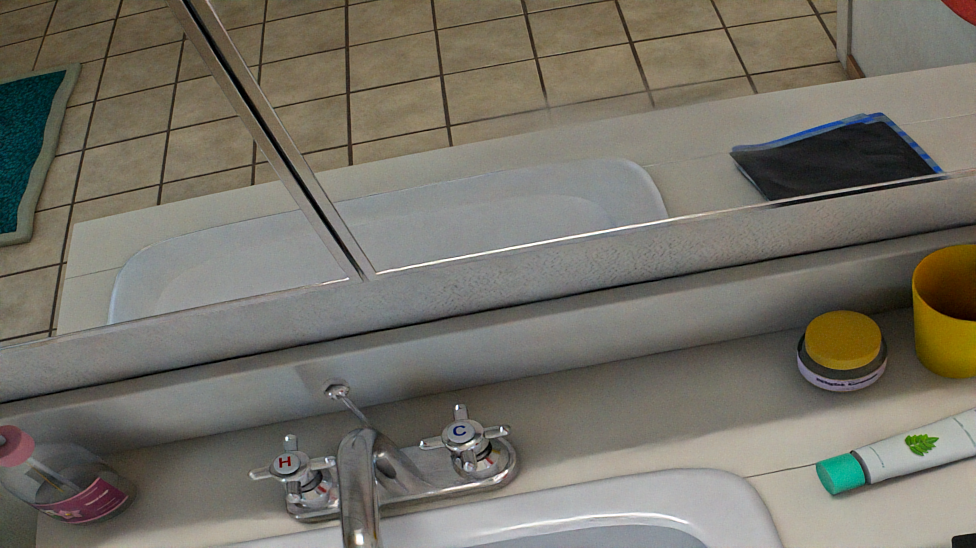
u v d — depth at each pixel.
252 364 0.753
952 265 0.788
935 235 0.802
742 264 0.796
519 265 0.738
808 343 0.788
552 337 0.795
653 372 0.841
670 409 0.819
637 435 0.806
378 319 0.759
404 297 0.742
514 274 0.746
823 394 0.823
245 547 0.743
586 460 0.795
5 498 0.877
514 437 0.809
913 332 0.855
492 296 0.765
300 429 0.819
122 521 0.772
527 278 0.754
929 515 0.757
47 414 0.737
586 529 0.755
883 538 0.747
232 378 0.750
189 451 0.809
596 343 0.816
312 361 0.754
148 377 0.749
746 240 0.769
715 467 0.787
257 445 0.811
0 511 0.897
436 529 0.749
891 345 0.848
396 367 0.786
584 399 0.828
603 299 0.777
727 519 0.748
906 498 0.766
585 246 0.735
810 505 0.766
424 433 0.813
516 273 0.746
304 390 0.787
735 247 0.774
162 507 0.779
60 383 0.739
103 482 0.738
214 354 0.752
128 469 0.800
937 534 0.748
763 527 0.743
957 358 0.788
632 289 0.781
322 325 0.750
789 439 0.800
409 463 0.761
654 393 0.829
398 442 0.809
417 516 0.757
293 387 0.780
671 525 0.751
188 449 0.810
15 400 0.744
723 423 0.810
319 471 0.778
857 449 0.765
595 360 0.839
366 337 0.764
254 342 0.750
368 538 0.632
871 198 0.755
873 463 0.753
